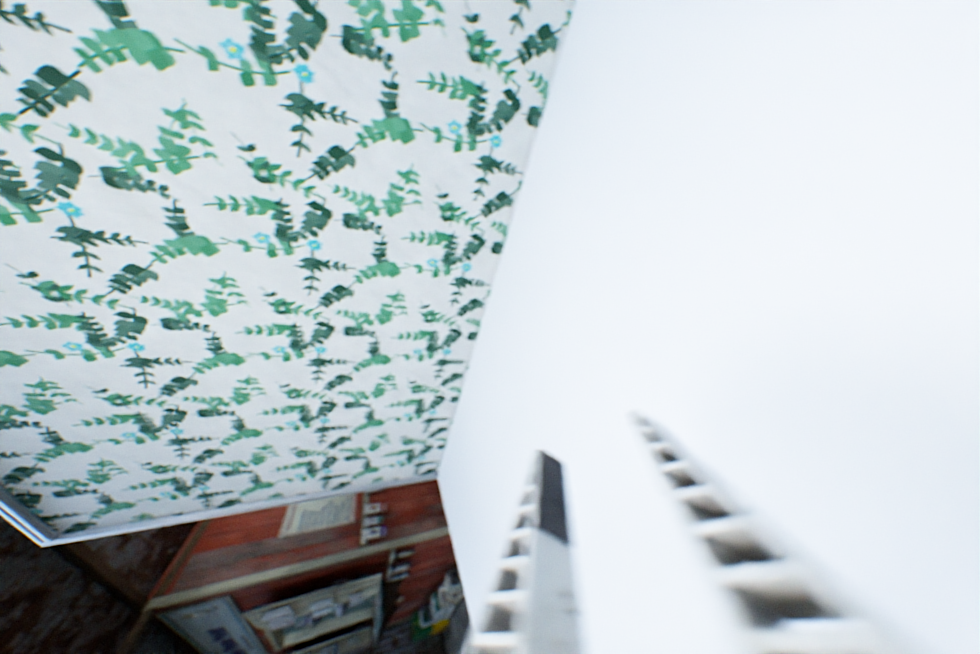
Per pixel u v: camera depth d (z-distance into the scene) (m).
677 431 0.242
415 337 0.659
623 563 0.285
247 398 0.613
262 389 0.612
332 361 0.627
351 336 0.606
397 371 0.701
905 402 0.140
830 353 0.164
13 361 0.446
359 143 0.425
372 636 3.707
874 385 0.149
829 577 0.059
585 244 0.362
